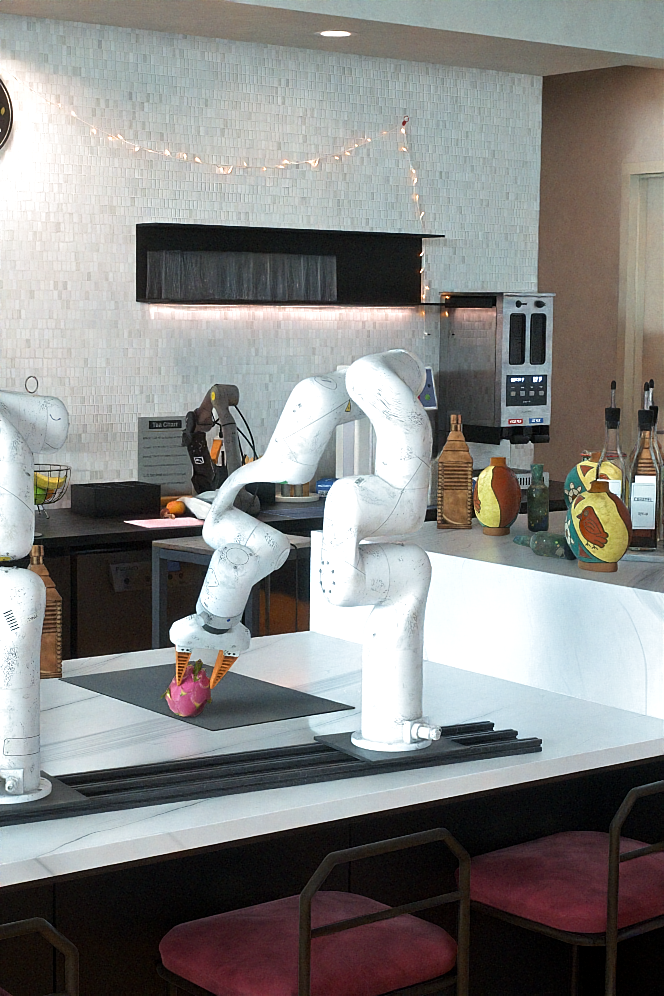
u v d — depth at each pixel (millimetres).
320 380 2828
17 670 2484
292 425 2826
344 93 6724
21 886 2360
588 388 8705
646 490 3571
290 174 6612
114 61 6139
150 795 2574
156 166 6273
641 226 8456
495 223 7226
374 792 2666
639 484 3572
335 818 2625
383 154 6859
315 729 3056
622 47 6618
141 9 5769
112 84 6142
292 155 6610
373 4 5926
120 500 5963
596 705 3267
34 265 6029
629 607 3213
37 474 5798
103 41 6107
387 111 6852
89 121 6103
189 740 2968
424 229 7011
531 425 6902
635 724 3122
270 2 5686
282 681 3442
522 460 7430
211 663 3606
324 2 5809
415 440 2748
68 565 5466
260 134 6518
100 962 2761
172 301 6104
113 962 2775
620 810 2842
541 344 6914
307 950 2480
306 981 2485
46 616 3426
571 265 8751
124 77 6167
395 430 2740
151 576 5618
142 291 6278
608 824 3327
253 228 6369
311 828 2638
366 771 2755
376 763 2745
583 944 2864
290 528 5925
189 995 2866
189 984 2651
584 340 8709
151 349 6328
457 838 3180
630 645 3216
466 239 7143
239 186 6485
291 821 2577
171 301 6102
